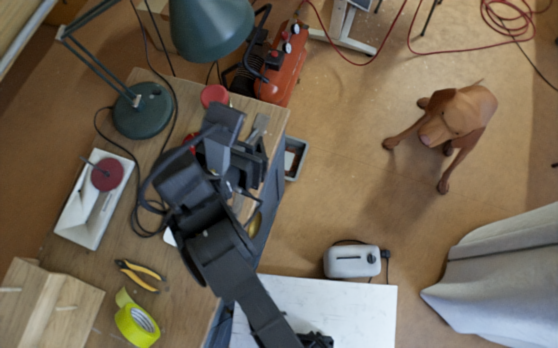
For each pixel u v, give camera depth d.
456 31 1.967
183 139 0.782
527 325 0.851
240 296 0.342
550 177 1.663
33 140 1.758
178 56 1.913
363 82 1.844
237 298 0.342
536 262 0.888
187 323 0.686
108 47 1.948
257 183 0.501
